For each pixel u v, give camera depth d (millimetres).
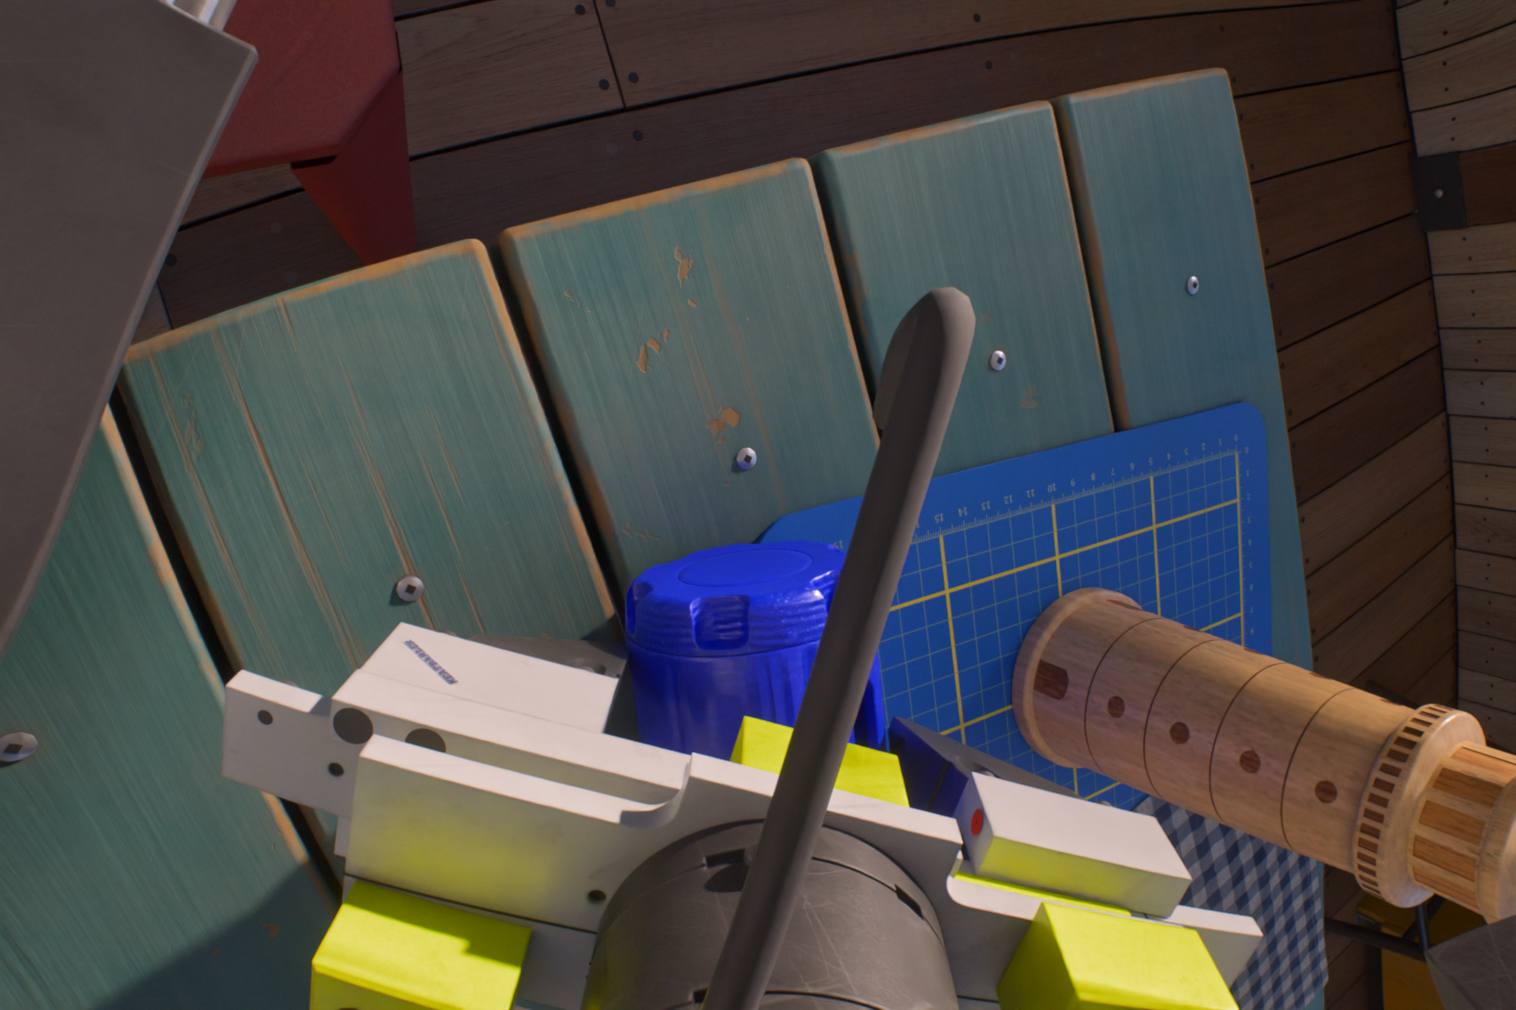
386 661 157
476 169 909
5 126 149
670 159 999
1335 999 1926
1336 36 1516
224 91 163
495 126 912
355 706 142
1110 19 1263
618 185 976
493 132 912
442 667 161
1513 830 191
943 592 312
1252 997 436
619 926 130
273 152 448
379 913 135
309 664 226
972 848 174
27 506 156
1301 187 1496
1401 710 235
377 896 138
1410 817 211
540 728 152
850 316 293
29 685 195
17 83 150
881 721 240
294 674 224
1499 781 200
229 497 213
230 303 819
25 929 202
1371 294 1626
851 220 281
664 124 991
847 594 71
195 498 209
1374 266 1623
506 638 196
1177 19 1323
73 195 154
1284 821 243
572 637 256
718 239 262
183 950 216
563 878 140
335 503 224
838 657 72
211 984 220
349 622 229
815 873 128
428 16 866
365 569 229
